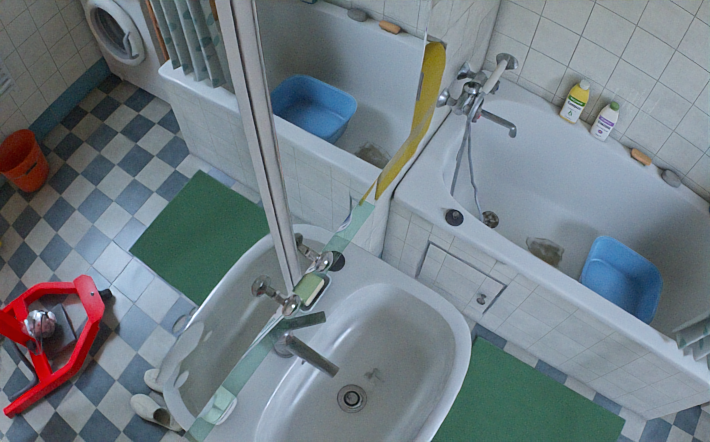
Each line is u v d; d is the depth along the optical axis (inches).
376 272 41.89
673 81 49.89
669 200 61.56
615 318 50.97
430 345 43.44
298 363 39.15
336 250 42.78
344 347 44.11
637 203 66.20
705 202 59.08
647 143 60.12
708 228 59.02
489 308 67.29
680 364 48.03
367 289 41.91
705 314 42.41
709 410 63.24
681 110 52.11
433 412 36.43
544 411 66.64
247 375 37.50
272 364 38.00
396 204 60.11
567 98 61.72
